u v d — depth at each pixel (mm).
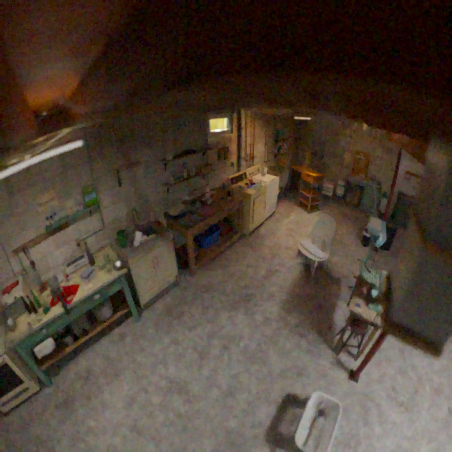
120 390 1851
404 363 1812
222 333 2625
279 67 219
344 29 148
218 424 1661
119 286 2327
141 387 1931
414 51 106
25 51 288
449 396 1113
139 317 2777
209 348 2435
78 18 289
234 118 4222
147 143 2815
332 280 3354
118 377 1981
